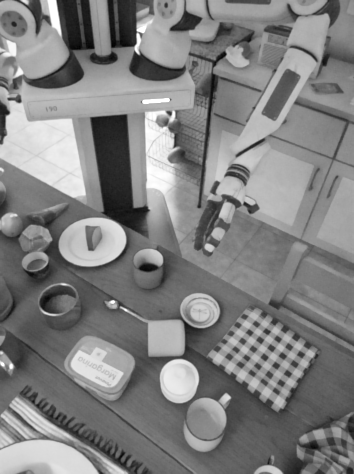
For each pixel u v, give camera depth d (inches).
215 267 82.08
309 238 77.38
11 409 32.85
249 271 81.70
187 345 37.28
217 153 77.43
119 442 31.63
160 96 48.53
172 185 98.80
